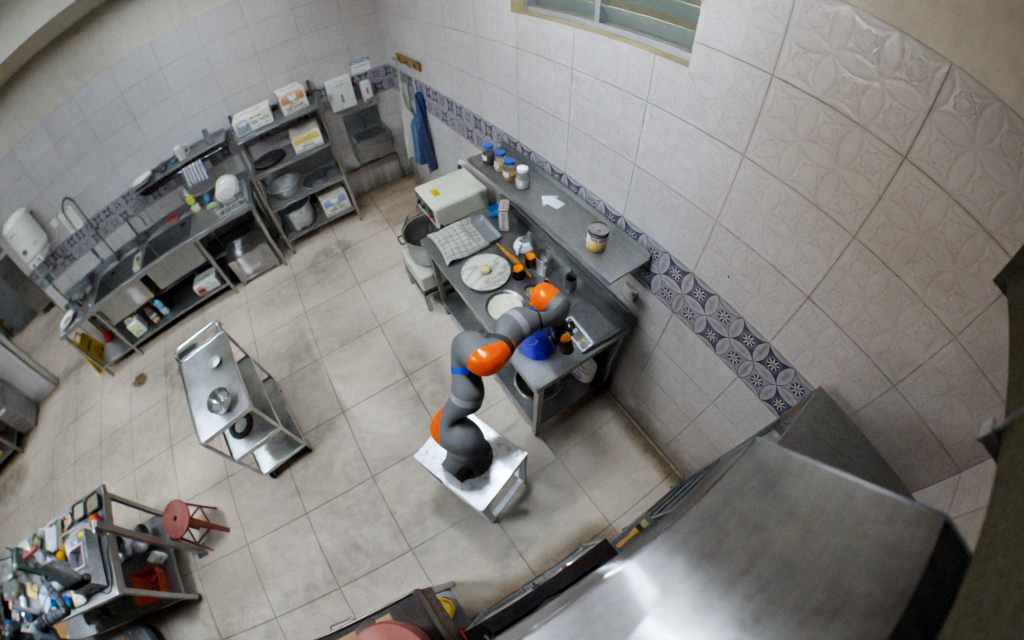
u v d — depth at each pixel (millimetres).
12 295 2981
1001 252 437
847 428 971
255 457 2398
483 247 2518
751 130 993
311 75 3041
